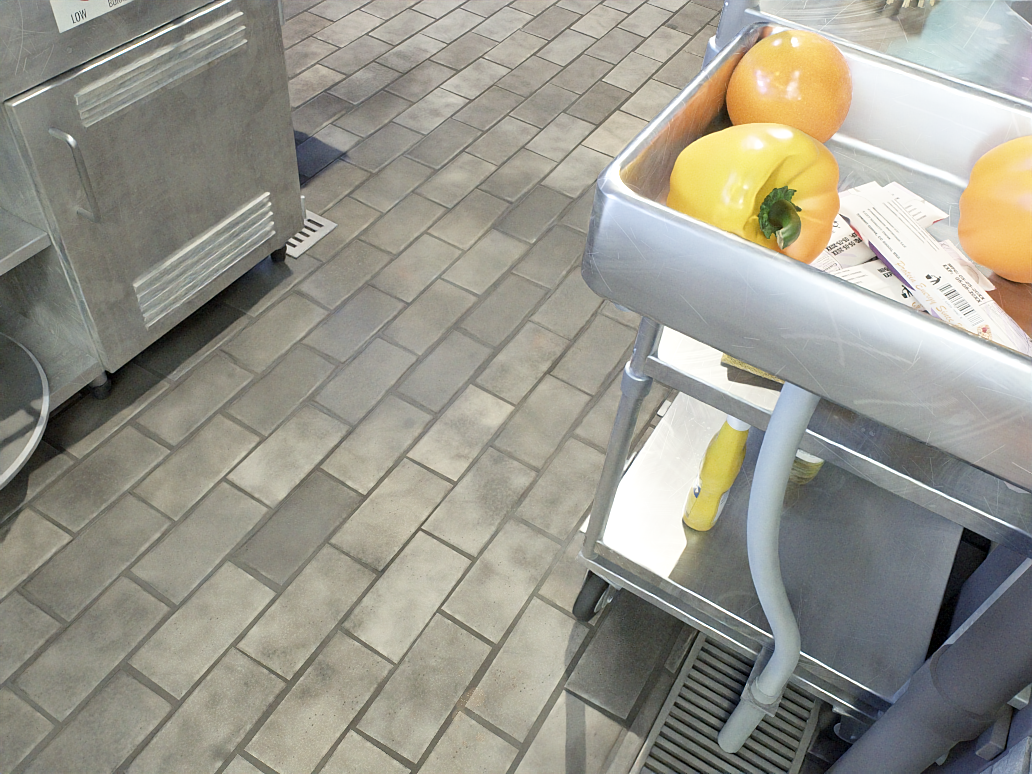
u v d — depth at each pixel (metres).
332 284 1.782
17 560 1.320
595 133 2.236
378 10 2.577
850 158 0.636
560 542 1.424
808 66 0.566
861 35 0.639
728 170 0.467
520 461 1.526
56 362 1.432
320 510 1.423
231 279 1.619
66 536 1.354
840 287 0.440
